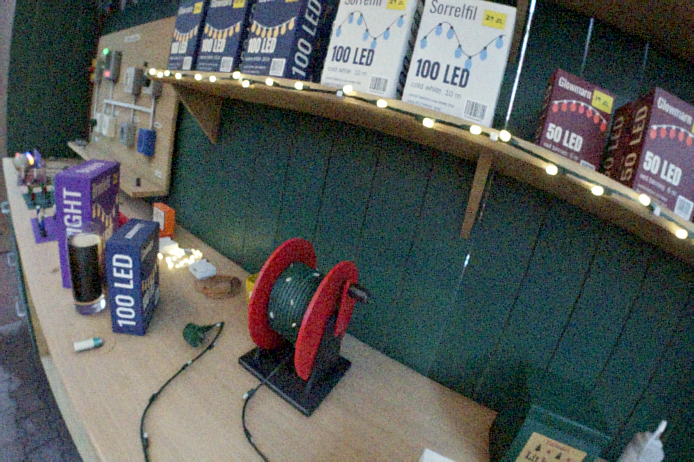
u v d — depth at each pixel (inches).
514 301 20.97
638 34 13.28
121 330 16.33
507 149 11.76
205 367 17.42
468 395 23.24
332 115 21.69
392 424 18.50
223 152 30.90
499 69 12.43
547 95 14.34
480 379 22.63
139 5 36.70
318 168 25.91
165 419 12.89
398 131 18.90
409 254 24.11
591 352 18.47
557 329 19.48
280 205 28.39
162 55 32.03
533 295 19.98
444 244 22.28
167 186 34.99
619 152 12.31
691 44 10.69
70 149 48.68
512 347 21.16
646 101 10.01
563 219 18.30
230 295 26.18
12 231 32.23
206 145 32.02
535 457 14.45
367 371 22.96
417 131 15.93
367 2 14.54
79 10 39.13
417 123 13.38
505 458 15.22
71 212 15.97
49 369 35.25
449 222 21.87
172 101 31.87
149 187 33.75
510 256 20.33
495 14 11.94
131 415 12.03
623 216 12.10
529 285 20.02
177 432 12.59
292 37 16.05
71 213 15.99
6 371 32.49
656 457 10.94
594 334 18.24
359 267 25.71
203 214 33.96
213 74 18.38
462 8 12.58
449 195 21.55
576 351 18.99
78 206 16.18
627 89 14.75
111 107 41.19
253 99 24.78
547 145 14.00
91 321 15.90
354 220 25.22
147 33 33.44
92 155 39.83
